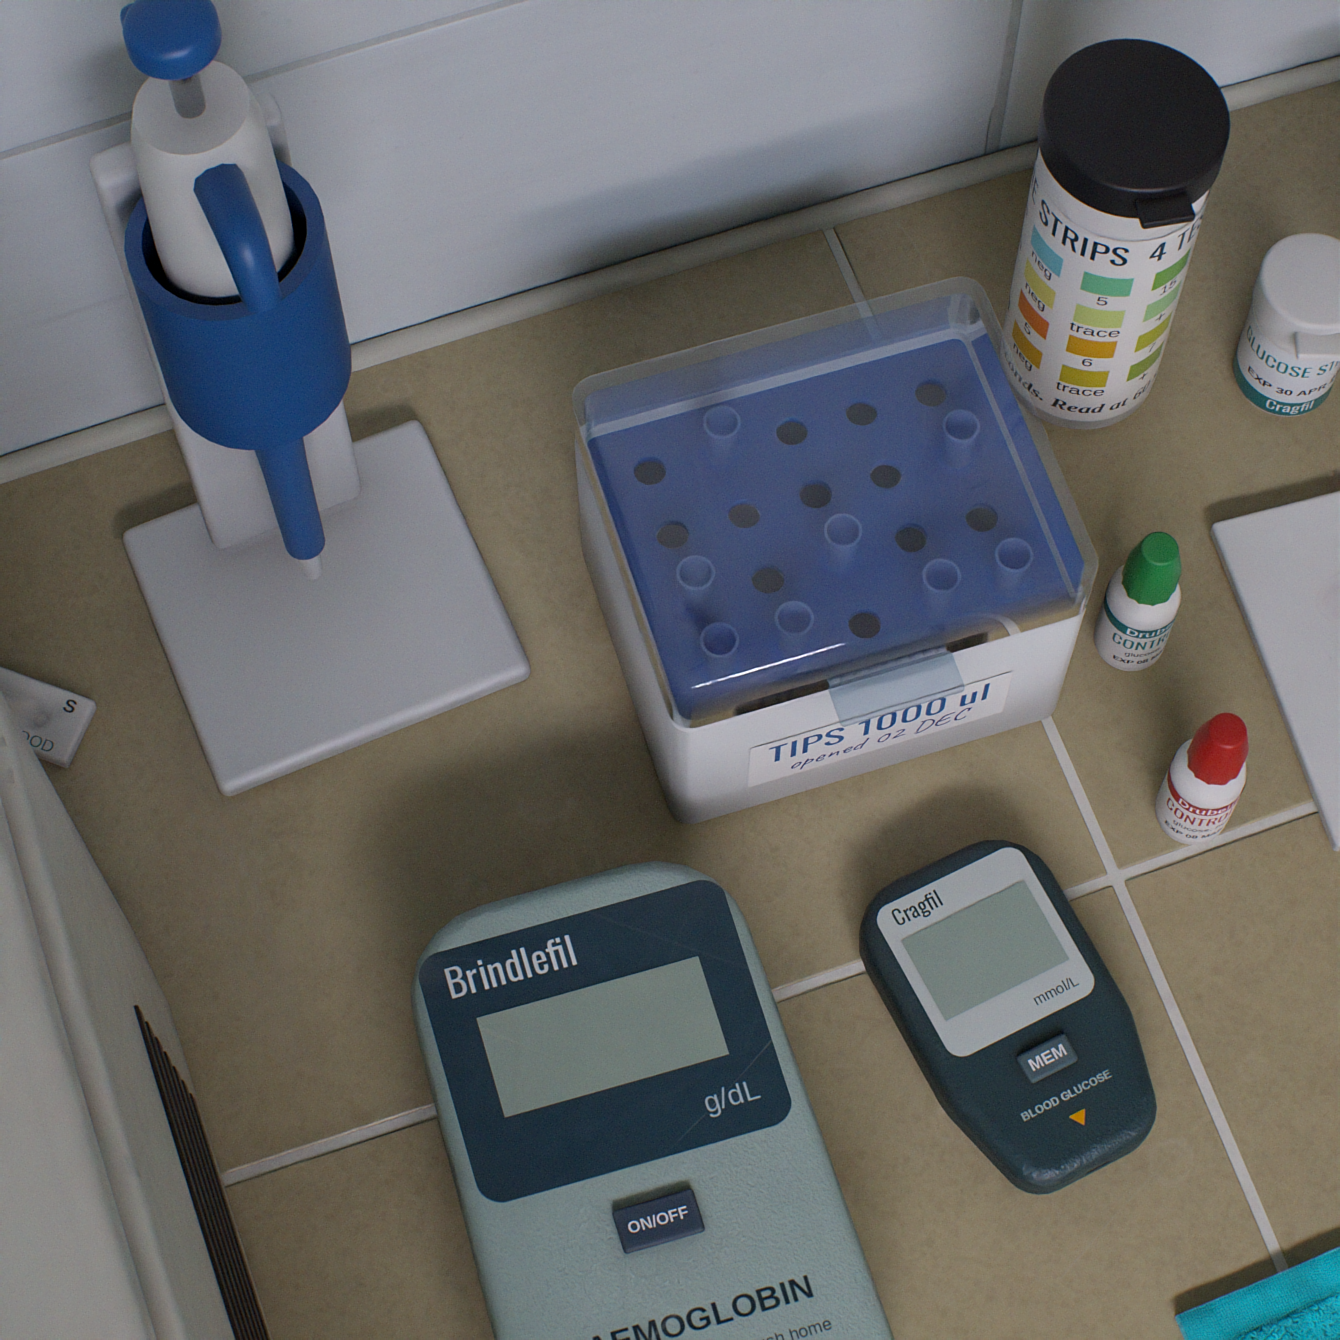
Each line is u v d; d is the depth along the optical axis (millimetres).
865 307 811
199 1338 507
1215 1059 717
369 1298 692
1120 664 758
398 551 769
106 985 561
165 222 576
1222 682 761
